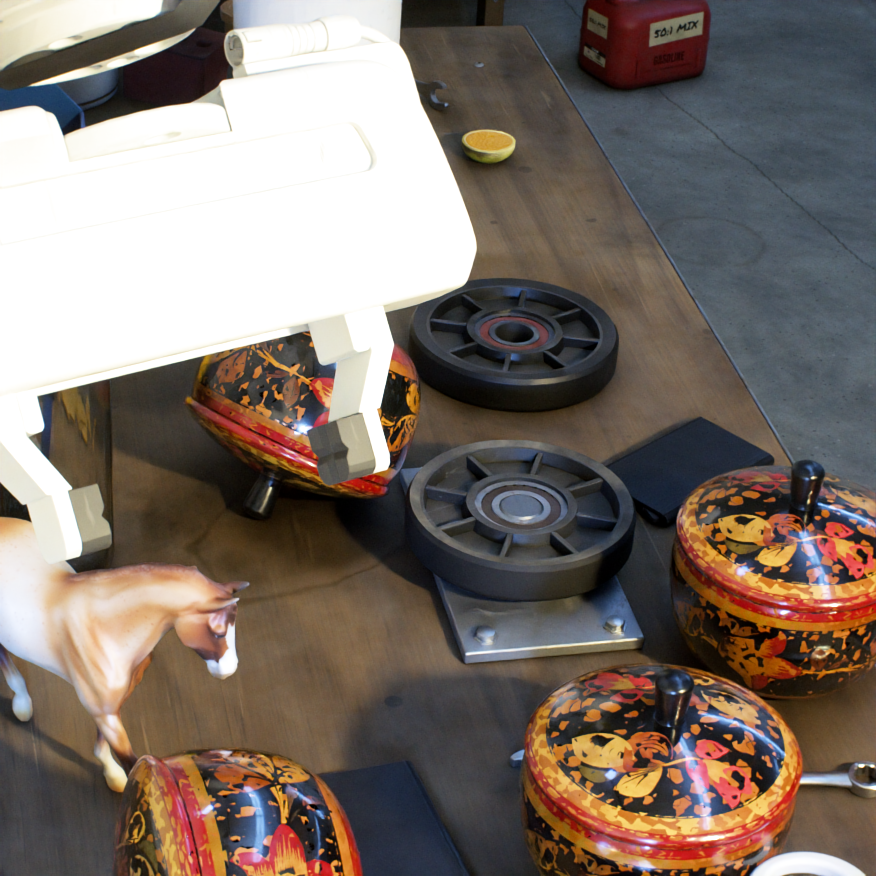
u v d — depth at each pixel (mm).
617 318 1563
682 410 1468
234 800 941
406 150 688
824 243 3663
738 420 1462
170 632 1244
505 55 1935
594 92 4105
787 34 4410
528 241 1650
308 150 673
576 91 4104
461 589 1280
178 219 644
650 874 1015
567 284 1599
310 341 1276
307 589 1285
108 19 628
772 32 4412
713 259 3590
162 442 1401
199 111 639
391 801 1127
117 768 1131
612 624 1252
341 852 950
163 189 645
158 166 646
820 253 3632
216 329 645
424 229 687
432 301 1519
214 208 650
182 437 1407
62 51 639
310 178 672
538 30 4337
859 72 4275
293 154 670
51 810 1117
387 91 688
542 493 1313
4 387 609
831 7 4553
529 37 1972
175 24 648
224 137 656
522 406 1450
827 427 3190
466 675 1228
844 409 3233
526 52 1943
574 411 1459
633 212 1699
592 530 1292
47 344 616
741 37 4378
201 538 1320
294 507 1351
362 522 1343
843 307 3486
